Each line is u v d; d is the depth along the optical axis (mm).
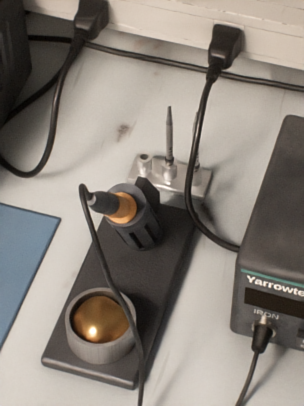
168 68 1095
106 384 884
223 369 891
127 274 929
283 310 853
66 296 934
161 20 992
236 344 905
